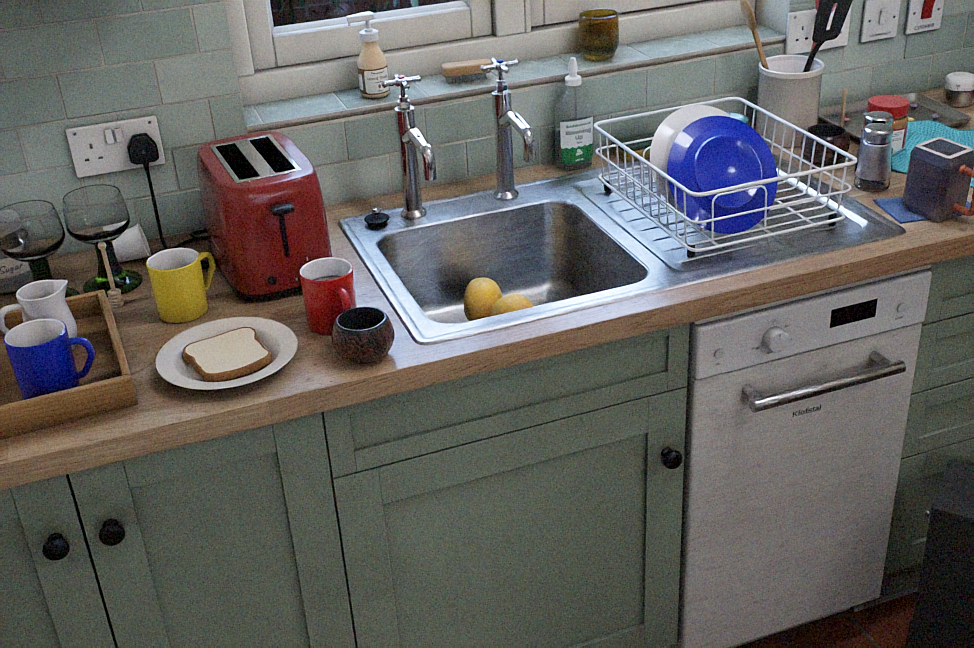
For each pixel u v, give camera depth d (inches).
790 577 84.56
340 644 72.35
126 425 59.22
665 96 89.12
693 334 71.17
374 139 82.09
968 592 78.23
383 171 83.46
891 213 76.76
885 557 87.53
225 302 70.68
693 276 70.29
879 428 80.62
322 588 69.77
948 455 85.41
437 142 83.96
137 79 74.40
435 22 85.45
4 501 59.56
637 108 88.77
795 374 75.28
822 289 71.21
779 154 87.30
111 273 70.02
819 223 74.22
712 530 79.25
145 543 64.15
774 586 84.37
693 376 72.52
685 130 73.49
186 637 68.14
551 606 78.09
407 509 69.77
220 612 68.21
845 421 79.05
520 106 85.06
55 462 57.83
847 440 80.00
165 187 78.26
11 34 70.58
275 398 60.75
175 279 67.04
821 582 86.12
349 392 62.20
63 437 58.56
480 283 78.45
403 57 84.96
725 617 83.98
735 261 71.77
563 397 69.93
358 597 71.13
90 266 76.20
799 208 78.69
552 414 70.08
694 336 71.10
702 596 82.01
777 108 87.11
